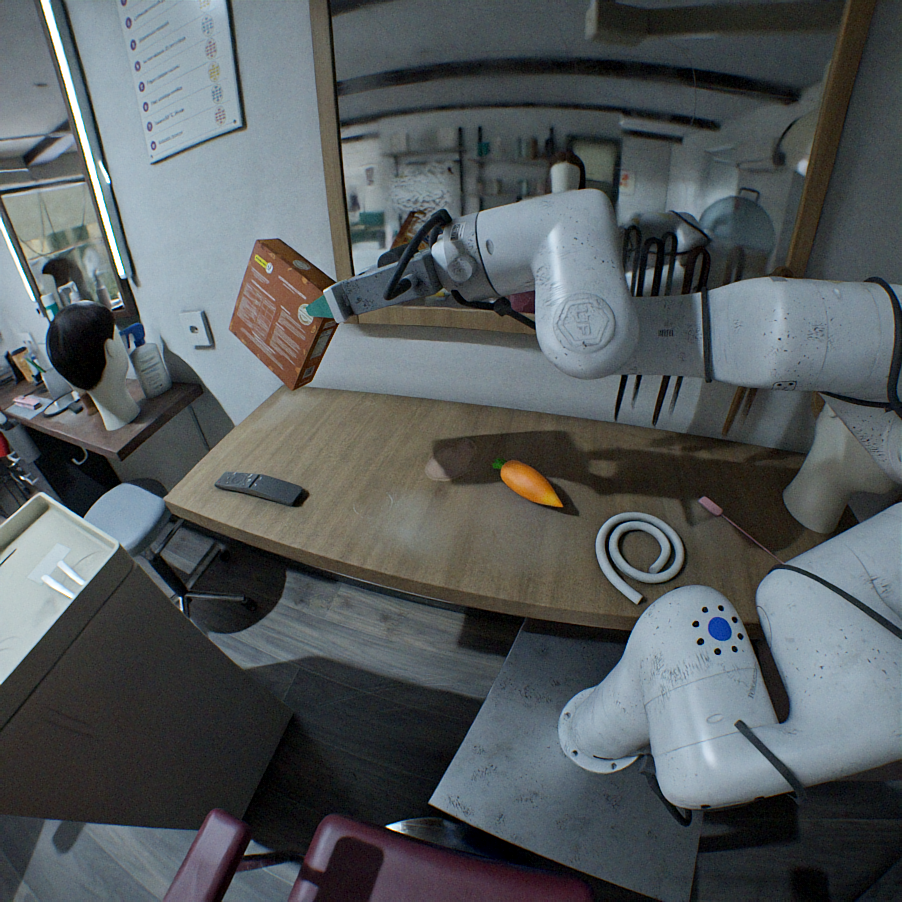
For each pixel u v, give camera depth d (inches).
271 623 47.35
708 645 8.36
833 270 15.71
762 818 23.06
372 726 36.75
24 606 13.88
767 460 22.82
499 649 44.66
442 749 34.61
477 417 28.15
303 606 49.90
